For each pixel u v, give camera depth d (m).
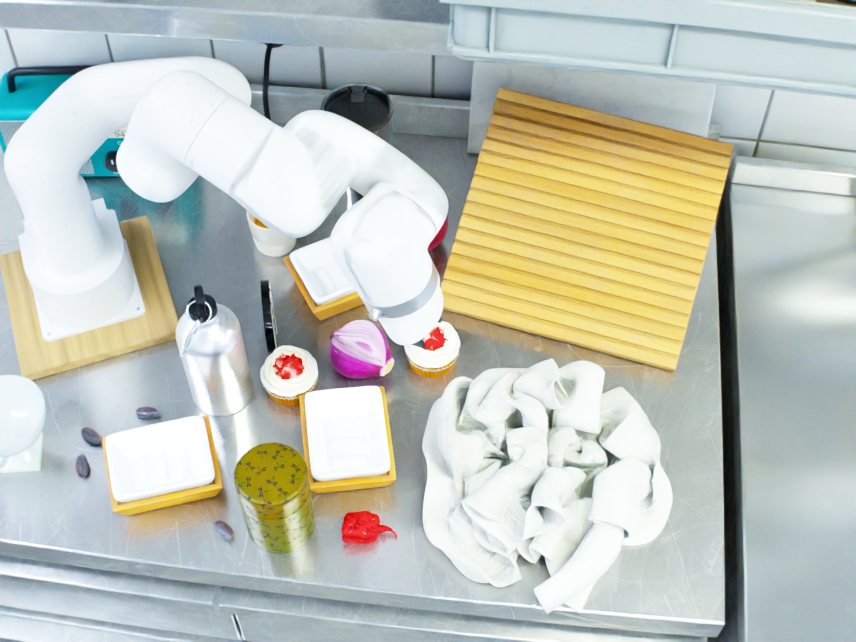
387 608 1.353
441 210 1.132
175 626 1.523
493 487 1.286
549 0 1.008
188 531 1.325
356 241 1.089
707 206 1.454
